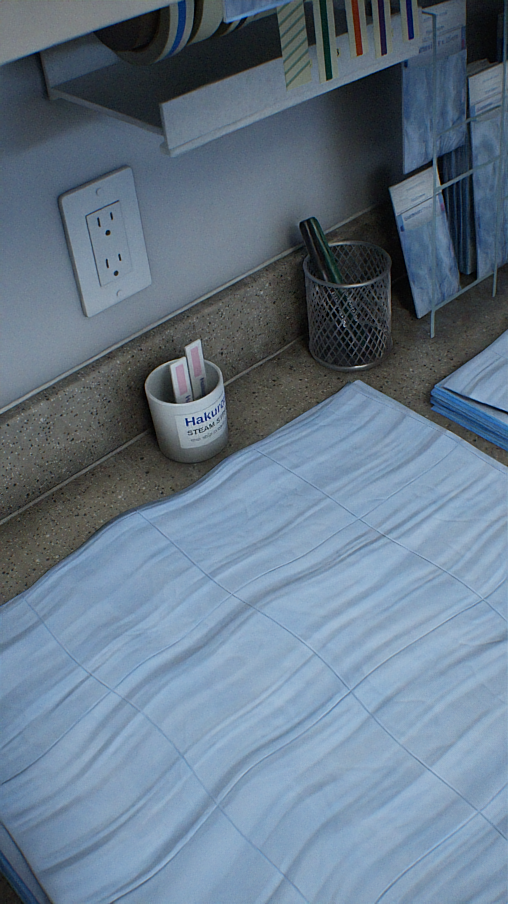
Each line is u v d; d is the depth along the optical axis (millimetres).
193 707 662
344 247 985
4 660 713
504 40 841
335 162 949
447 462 828
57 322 811
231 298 910
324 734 644
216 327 914
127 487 861
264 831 590
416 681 668
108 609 736
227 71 682
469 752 621
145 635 715
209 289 913
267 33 741
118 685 685
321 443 862
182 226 856
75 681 693
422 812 593
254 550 774
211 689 674
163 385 884
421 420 873
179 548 783
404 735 637
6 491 830
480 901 541
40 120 711
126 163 783
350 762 625
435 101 816
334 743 638
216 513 810
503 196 1023
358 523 783
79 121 735
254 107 650
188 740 645
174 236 855
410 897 546
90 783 629
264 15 642
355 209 1001
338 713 655
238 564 764
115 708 672
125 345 866
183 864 580
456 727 636
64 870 578
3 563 805
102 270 809
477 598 714
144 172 800
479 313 1010
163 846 590
